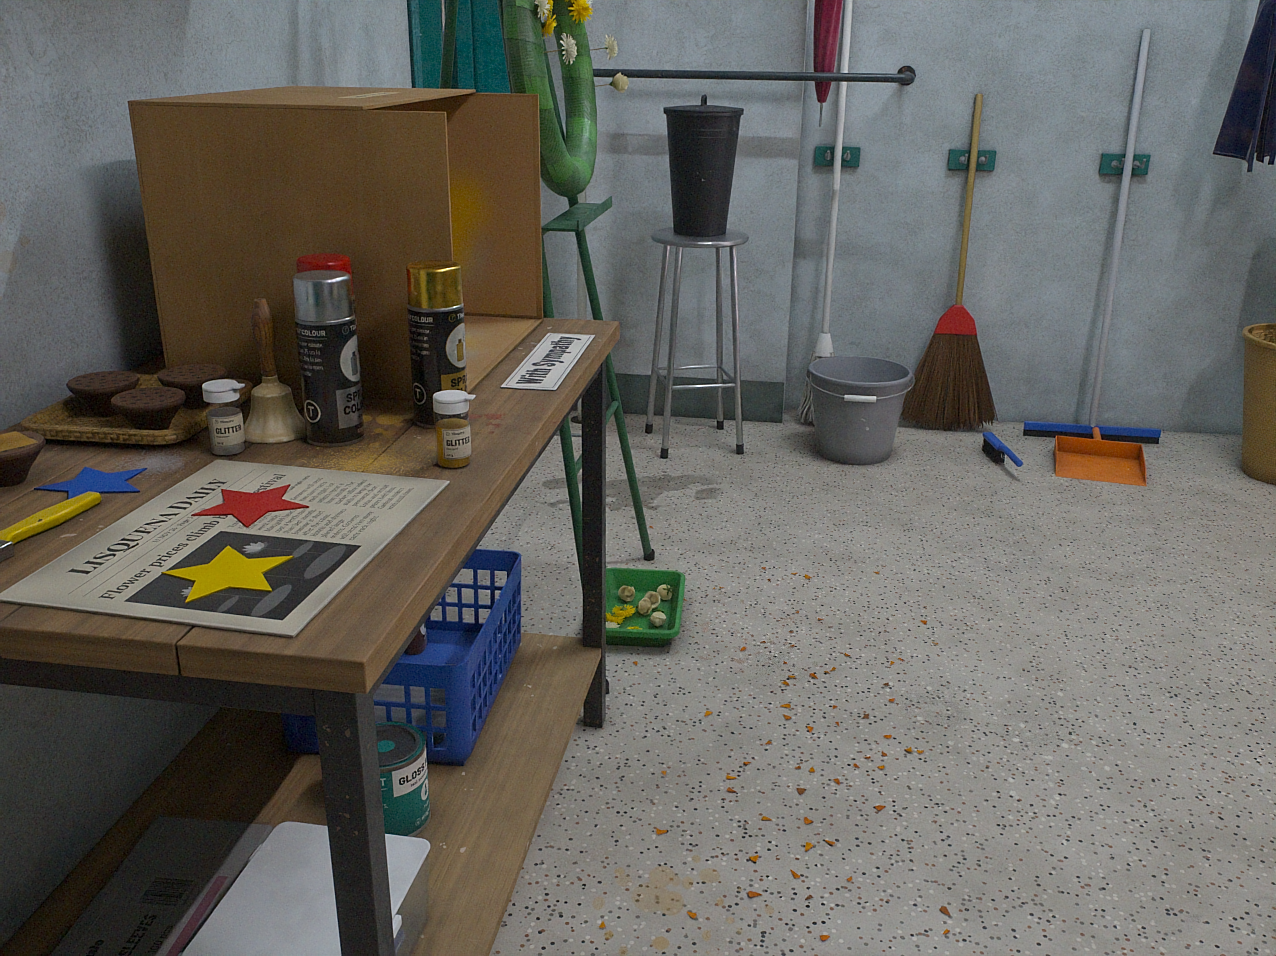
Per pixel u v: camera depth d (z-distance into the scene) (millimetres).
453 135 1784
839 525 3011
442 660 1979
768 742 2077
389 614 927
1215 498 3220
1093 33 3383
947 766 2019
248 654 872
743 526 2997
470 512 1127
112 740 1612
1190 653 2402
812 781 1974
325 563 1006
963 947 1617
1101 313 3669
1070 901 1706
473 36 3387
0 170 1315
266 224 1408
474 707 1733
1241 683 2292
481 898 1457
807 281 3781
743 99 3454
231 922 1262
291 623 904
